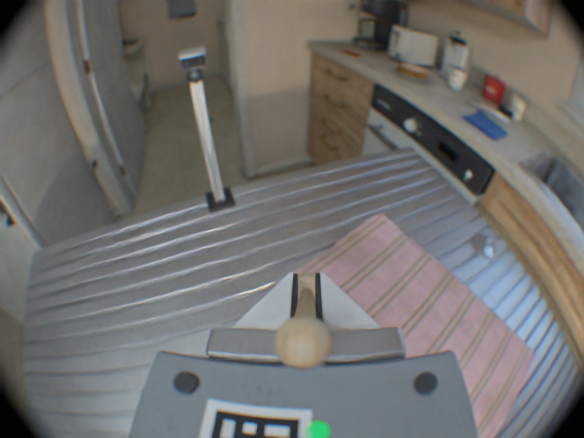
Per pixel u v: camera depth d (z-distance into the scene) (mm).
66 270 435
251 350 71
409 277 452
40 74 637
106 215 1422
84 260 459
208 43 3135
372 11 1077
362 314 87
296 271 464
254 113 1551
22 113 542
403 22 1137
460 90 891
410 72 888
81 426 215
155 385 50
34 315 340
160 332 376
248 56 1276
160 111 2760
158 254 484
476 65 968
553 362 274
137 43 2148
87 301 406
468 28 890
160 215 555
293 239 521
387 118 964
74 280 422
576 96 502
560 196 643
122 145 1549
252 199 591
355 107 1182
